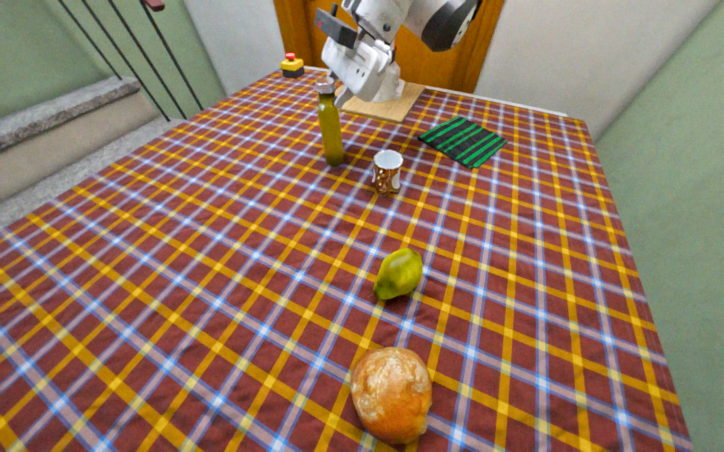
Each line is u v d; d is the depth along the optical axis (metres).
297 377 0.290
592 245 0.414
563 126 0.684
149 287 0.364
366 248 0.413
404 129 0.661
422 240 0.423
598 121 0.844
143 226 0.444
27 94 0.807
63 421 0.256
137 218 0.457
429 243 0.419
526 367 0.295
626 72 0.715
